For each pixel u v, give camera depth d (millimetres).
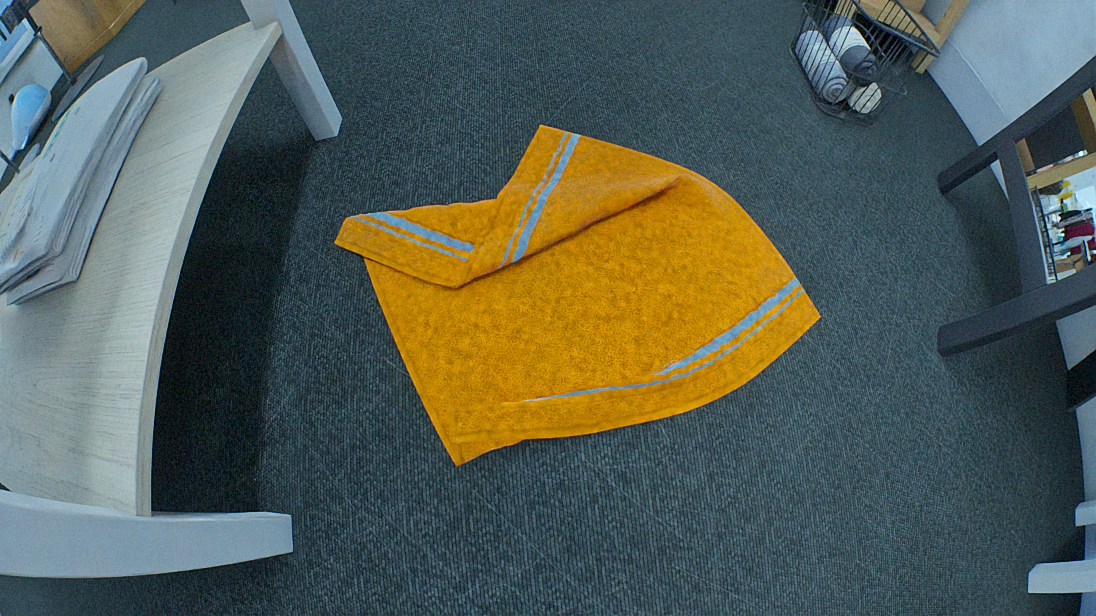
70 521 94
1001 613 259
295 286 458
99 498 151
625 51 643
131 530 144
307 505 360
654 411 407
